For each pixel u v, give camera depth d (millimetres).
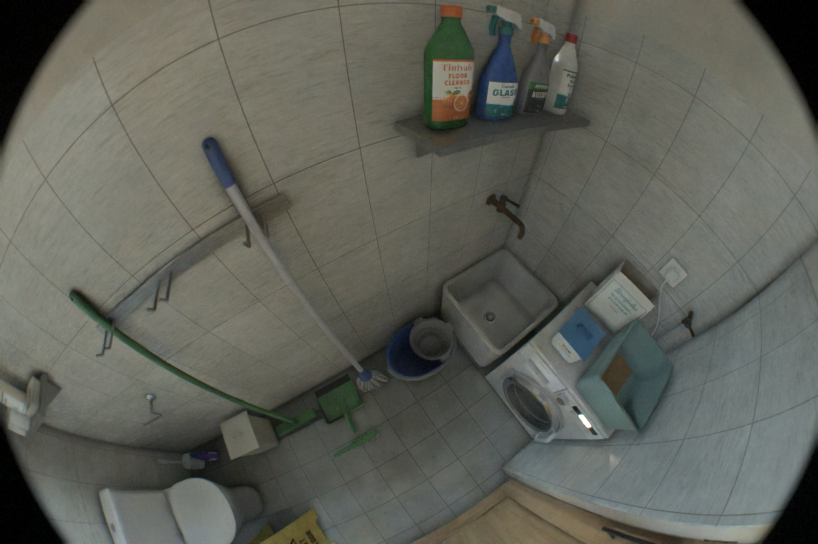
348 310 931
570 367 703
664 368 538
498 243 1296
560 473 612
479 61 428
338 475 1046
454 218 882
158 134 207
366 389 1281
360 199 585
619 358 692
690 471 183
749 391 150
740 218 259
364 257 760
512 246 1310
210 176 324
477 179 782
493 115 458
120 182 199
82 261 192
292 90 307
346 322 989
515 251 1307
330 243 635
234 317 596
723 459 123
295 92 313
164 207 293
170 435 757
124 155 180
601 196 707
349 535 848
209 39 158
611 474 403
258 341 736
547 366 737
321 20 231
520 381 888
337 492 991
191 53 156
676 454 257
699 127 272
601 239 791
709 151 279
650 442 374
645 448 374
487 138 428
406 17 285
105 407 371
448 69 322
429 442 1154
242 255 488
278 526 830
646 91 357
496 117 465
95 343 281
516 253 1308
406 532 870
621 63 364
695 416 283
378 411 1252
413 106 459
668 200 477
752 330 221
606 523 305
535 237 1122
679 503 147
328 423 1174
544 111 562
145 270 329
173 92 181
